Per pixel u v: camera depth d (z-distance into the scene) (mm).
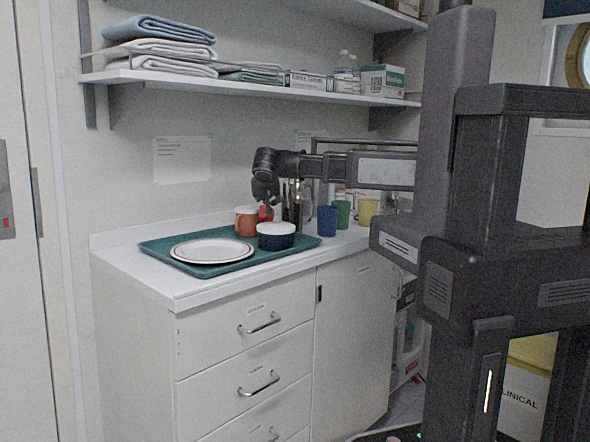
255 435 1132
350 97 1511
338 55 1807
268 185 1200
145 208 1278
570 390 934
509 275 726
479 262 700
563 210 1605
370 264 1416
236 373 1042
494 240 706
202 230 1336
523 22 1615
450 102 763
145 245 1194
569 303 790
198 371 954
